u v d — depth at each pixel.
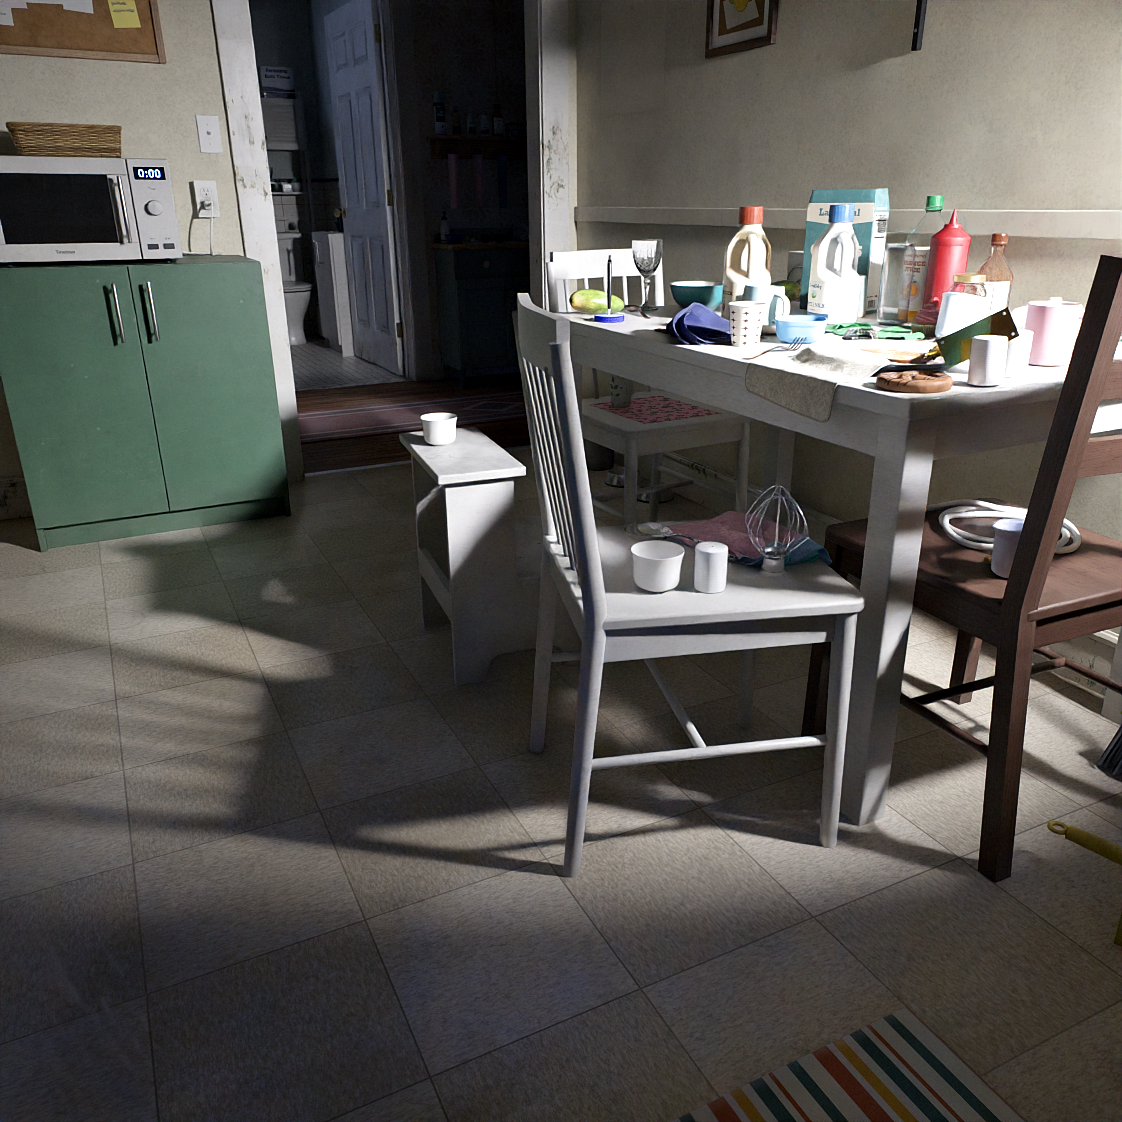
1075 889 1.490
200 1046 1.228
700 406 2.727
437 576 2.148
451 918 1.436
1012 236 2.073
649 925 1.419
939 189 2.238
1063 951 1.370
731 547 1.616
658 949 1.374
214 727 1.960
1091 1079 1.176
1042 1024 1.252
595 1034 1.238
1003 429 1.504
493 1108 1.140
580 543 1.315
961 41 2.124
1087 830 1.626
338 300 6.380
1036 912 1.443
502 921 1.429
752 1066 1.192
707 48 2.890
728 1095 1.148
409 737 1.916
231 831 1.639
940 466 2.371
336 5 6.224
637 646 1.394
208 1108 1.146
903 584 1.487
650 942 1.387
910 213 2.308
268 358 3.036
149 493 3.006
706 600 1.421
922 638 2.324
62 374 2.793
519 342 1.516
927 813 1.671
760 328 1.824
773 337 1.947
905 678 2.134
